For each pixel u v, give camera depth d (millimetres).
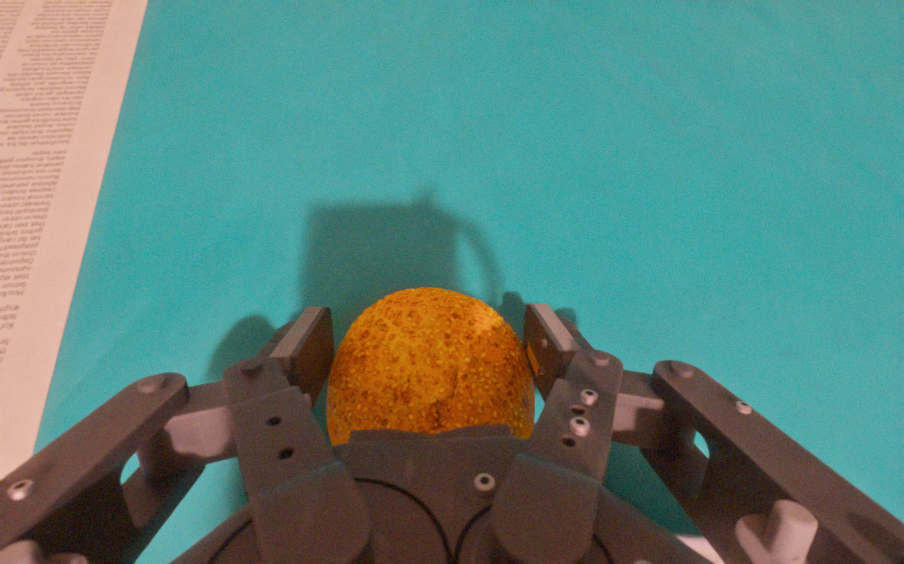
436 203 186
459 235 180
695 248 188
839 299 183
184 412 85
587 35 244
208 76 206
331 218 178
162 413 80
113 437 71
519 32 240
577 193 195
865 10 281
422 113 208
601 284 176
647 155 209
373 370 119
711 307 176
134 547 73
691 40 251
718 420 78
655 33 251
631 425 96
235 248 168
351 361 124
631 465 147
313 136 196
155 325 153
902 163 222
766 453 69
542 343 117
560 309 169
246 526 56
